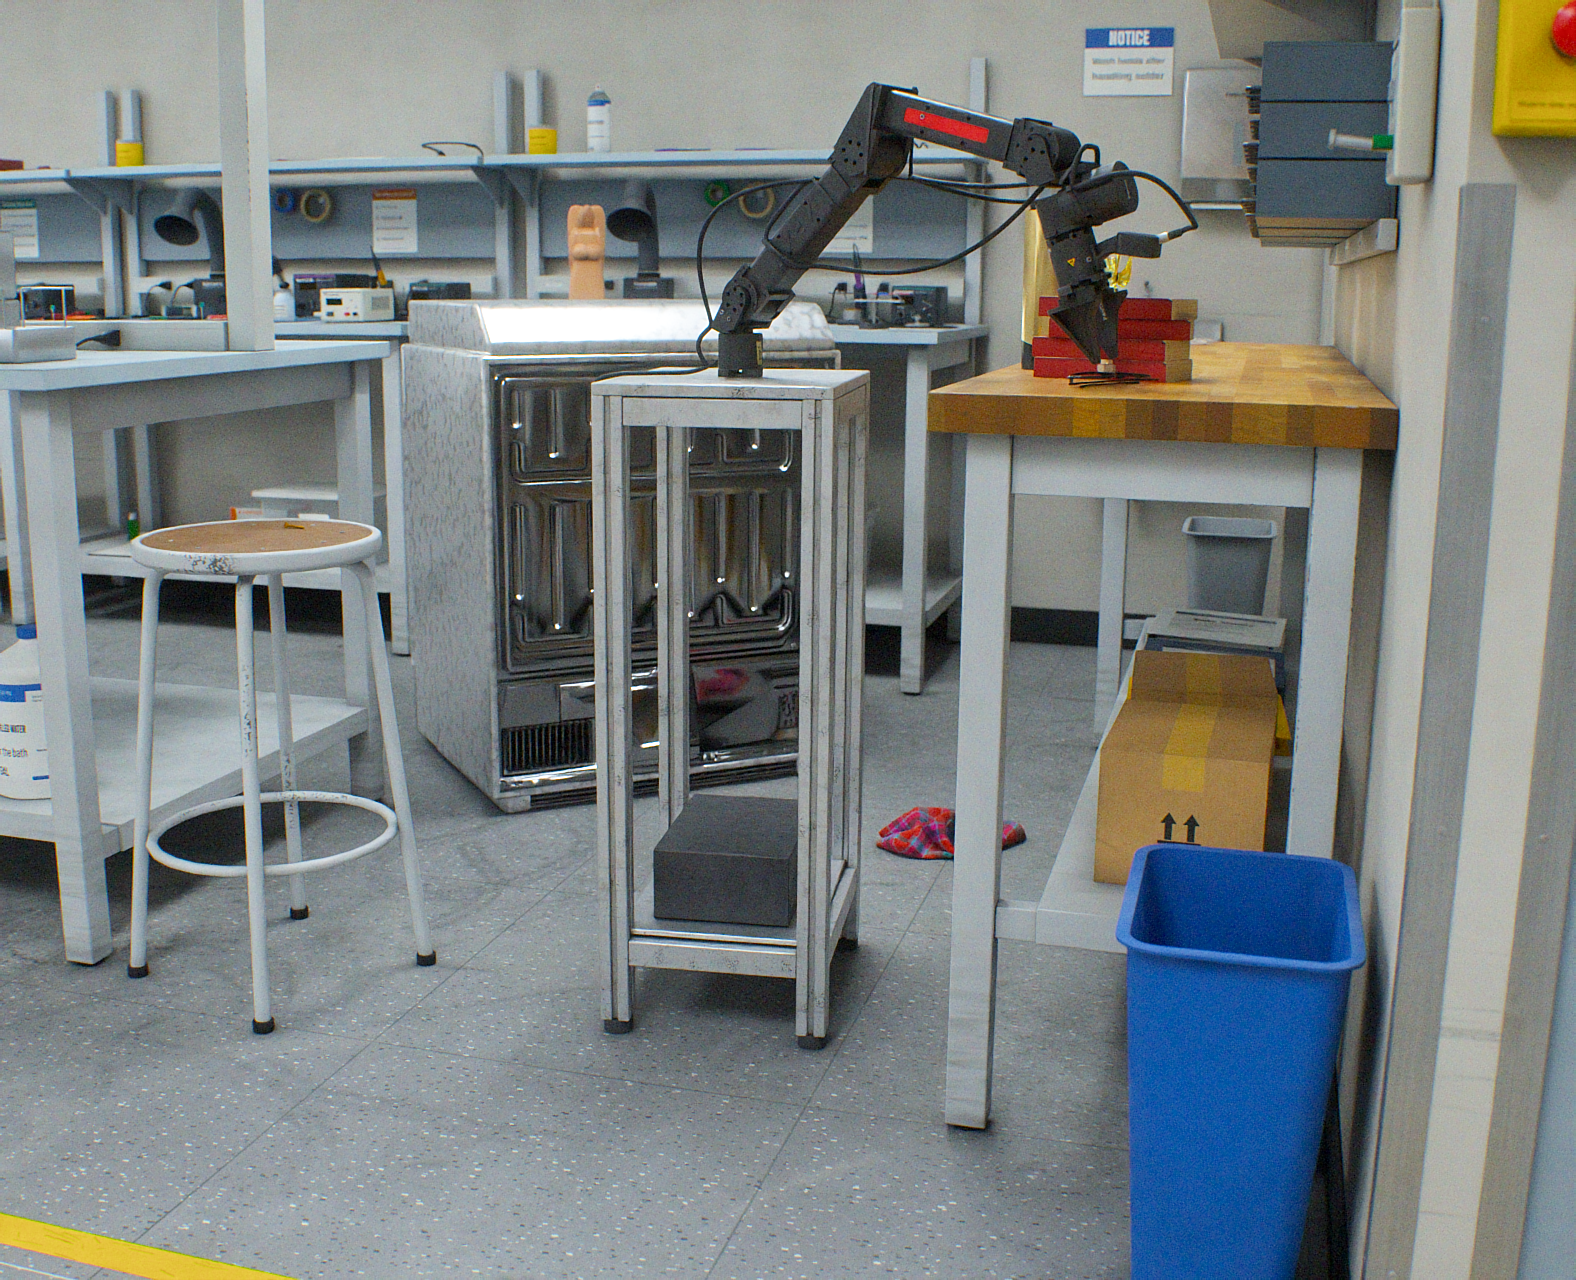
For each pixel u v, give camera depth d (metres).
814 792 2.212
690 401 2.130
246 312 2.763
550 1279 1.741
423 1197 1.896
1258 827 1.994
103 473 5.625
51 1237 1.788
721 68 4.786
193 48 5.230
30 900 2.776
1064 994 2.465
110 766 2.855
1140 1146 1.541
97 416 2.449
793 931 2.304
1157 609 4.747
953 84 4.619
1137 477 1.859
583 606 3.254
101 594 5.470
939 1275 1.757
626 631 2.228
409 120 5.077
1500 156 1.220
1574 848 1.310
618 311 3.222
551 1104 2.120
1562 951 1.328
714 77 4.797
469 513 3.213
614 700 2.224
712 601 3.377
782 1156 2.000
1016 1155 2.005
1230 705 2.309
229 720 3.162
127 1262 1.747
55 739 2.436
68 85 5.380
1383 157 1.898
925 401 4.075
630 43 4.844
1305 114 1.912
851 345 4.762
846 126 2.095
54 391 2.340
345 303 4.453
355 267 5.221
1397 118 1.484
